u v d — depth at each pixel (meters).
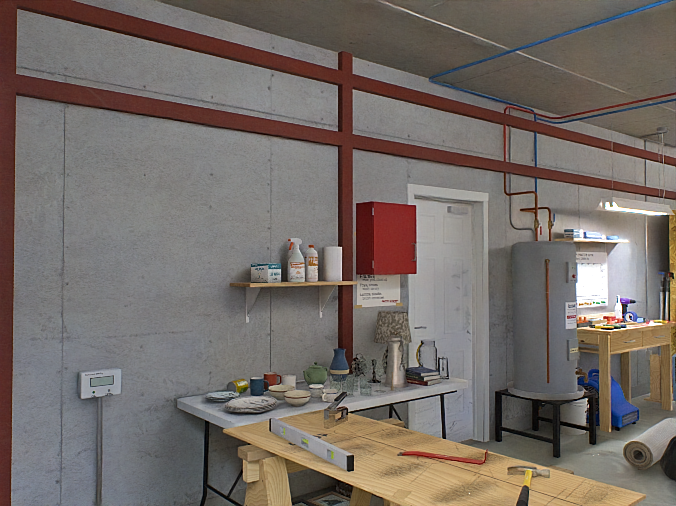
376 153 4.371
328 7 3.434
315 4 3.395
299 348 3.913
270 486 2.350
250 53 3.665
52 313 2.984
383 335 4.059
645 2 3.372
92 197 3.115
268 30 3.769
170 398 3.359
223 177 3.591
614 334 5.380
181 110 3.377
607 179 6.480
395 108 4.500
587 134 6.237
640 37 3.889
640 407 6.307
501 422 5.090
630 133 6.712
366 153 4.310
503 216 5.310
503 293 5.289
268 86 3.802
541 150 5.702
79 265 3.069
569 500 1.823
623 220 6.687
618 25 3.694
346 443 2.410
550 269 4.837
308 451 2.306
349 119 4.150
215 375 3.534
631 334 5.662
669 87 4.983
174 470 3.366
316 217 4.019
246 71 3.704
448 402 4.963
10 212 2.831
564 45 4.029
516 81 4.817
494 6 3.423
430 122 4.739
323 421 2.751
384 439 2.465
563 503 1.800
